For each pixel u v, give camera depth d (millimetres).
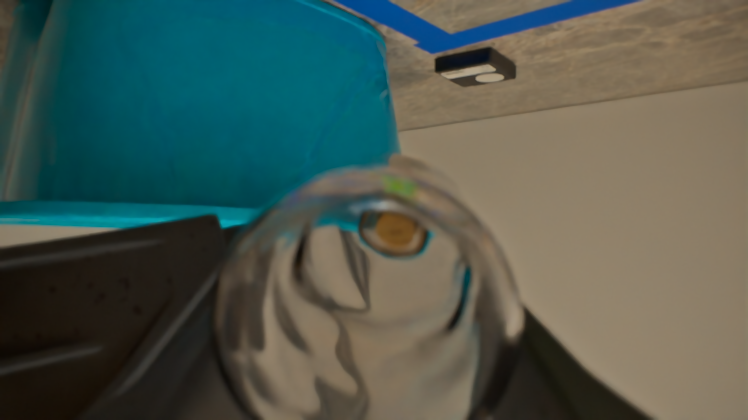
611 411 58
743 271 584
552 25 456
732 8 413
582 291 698
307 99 388
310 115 388
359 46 441
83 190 311
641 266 653
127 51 330
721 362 593
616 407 59
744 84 591
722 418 589
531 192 751
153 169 322
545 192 738
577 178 710
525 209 756
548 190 735
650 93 653
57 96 328
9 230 606
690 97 626
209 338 73
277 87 374
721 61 533
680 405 617
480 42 499
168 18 342
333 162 395
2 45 524
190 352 70
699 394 605
